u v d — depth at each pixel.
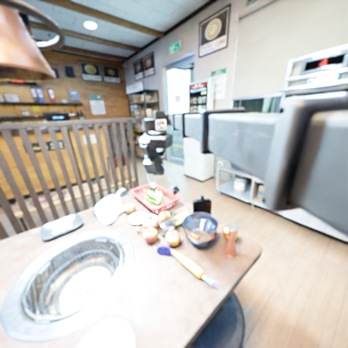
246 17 2.032
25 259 0.629
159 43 3.373
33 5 2.320
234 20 2.171
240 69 2.229
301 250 1.467
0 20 0.298
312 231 1.683
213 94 2.695
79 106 4.361
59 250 0.663
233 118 0.133
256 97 2.150
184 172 3.443
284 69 1.863
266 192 0.090
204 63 2.675
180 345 0.382
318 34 1.607
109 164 1.883
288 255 1.422
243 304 1.081
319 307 1.060
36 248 0.678
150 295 0.484
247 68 2.158
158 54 3.484
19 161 1.294
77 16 2.591
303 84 1.771
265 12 1.879
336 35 1.523
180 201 0.985
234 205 2.189
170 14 2.612
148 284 0.515
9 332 0.418
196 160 2.923
